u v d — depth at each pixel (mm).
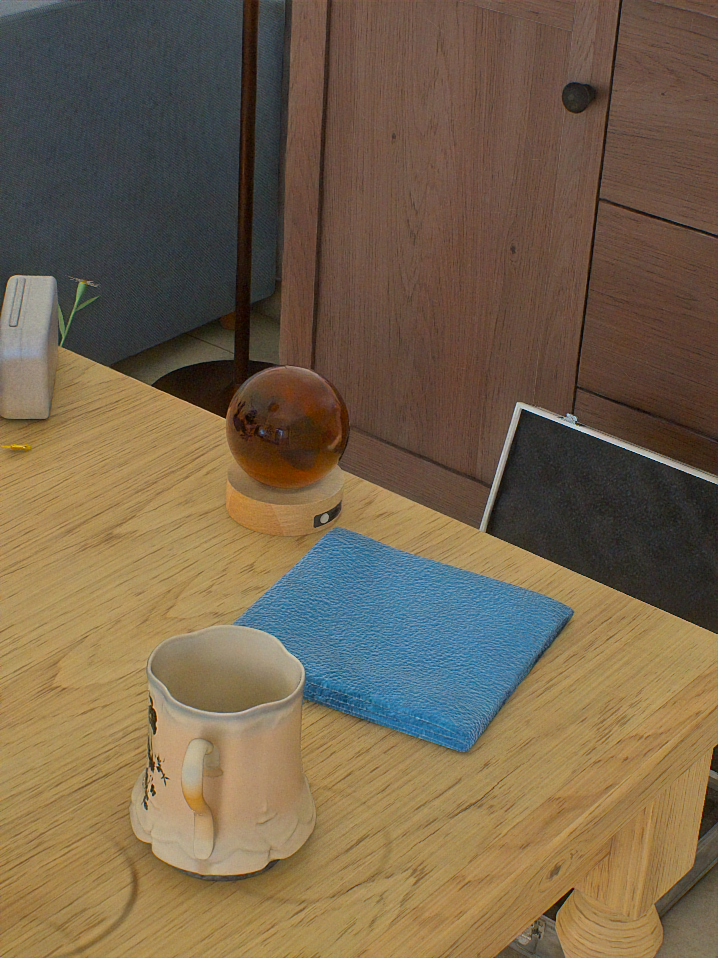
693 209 2192
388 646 1065
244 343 2883
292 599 1092
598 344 2338
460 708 1014
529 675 1064
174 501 1205
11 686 1030
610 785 985
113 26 2713
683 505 2161
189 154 2925
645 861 1095
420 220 2453
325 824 947
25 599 1102
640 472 2187
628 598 1136
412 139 2416
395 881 914
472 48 2313
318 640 1066
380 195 2479
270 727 873
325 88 2470
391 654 1058
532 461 2260
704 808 2123
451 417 2535
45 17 2608
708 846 2069
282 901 898
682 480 2161
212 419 1300
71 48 2666
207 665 923
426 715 1005
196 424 1293
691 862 1152
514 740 1013
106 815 944
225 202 3029
